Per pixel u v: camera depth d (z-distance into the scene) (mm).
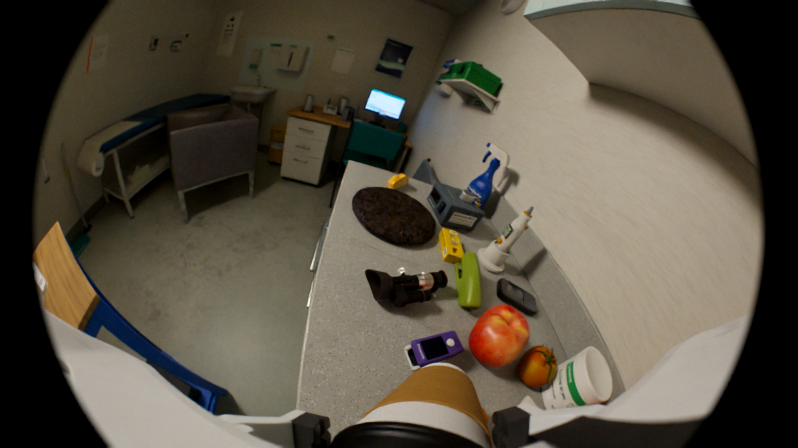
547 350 230
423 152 1572
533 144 549
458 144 1048
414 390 74
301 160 1838
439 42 1713
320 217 1746
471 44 1090
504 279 403
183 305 687
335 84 1935
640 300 186
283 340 869
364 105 2128
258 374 670
